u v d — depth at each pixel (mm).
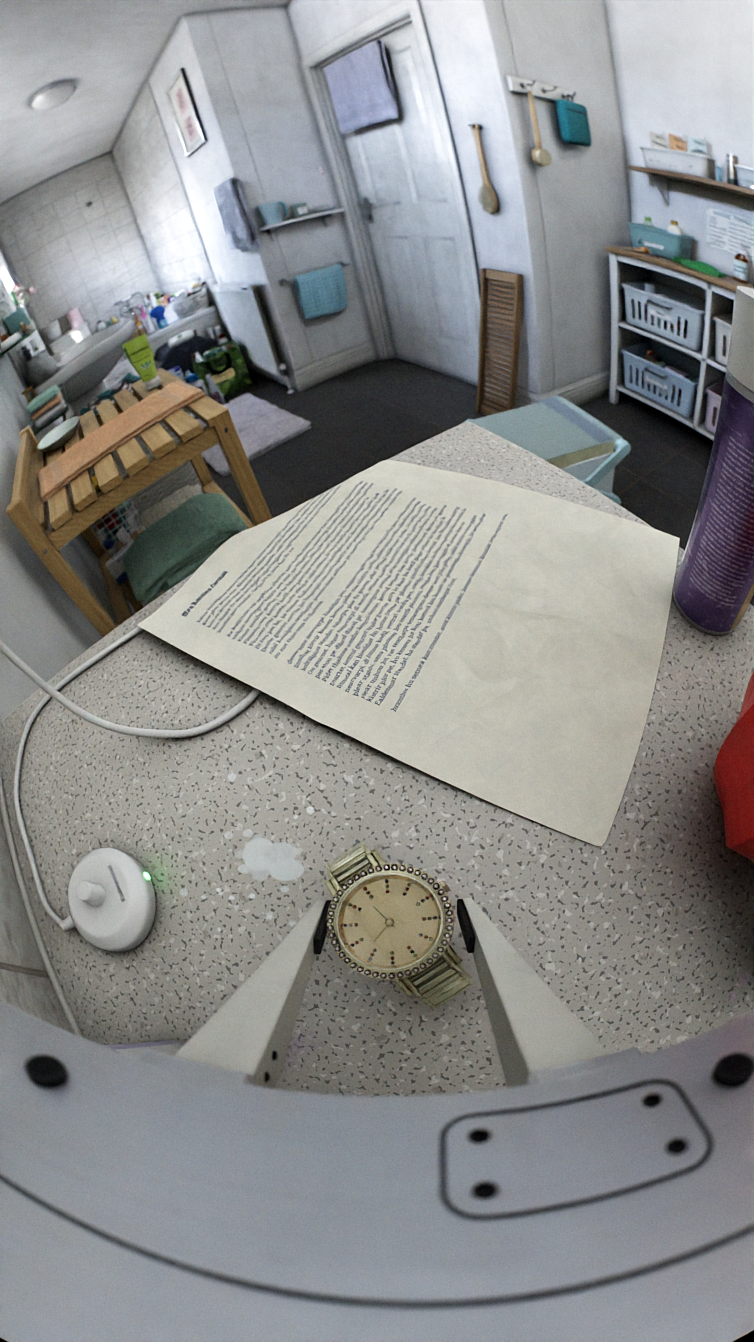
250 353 2442
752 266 940
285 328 2091
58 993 174
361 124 1097
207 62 694
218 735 258
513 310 1511
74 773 260
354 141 1277
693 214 966
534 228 1141
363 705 252
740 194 697
